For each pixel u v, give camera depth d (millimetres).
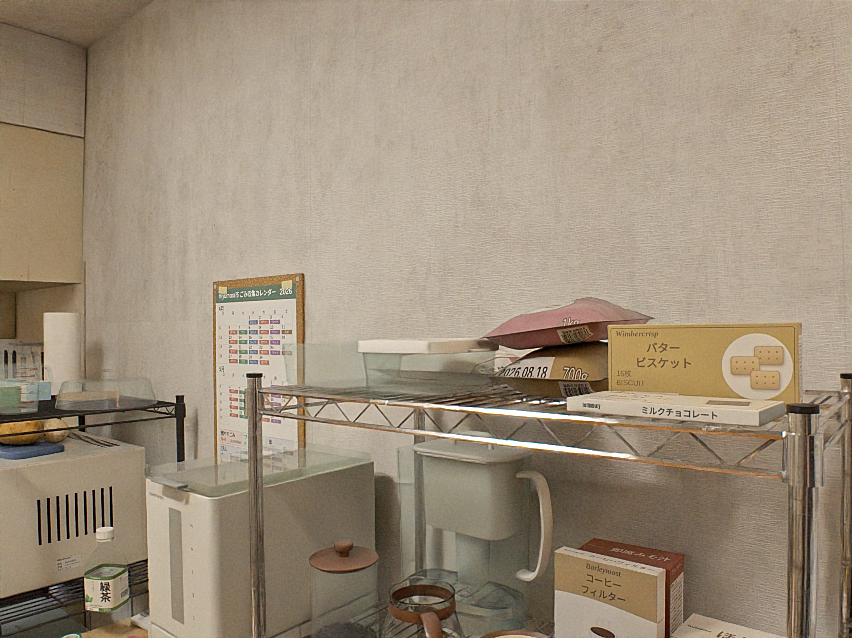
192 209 1582
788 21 741
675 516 826
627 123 871
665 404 498
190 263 1585
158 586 964
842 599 666
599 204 898
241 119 1451
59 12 1771
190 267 1585
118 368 1838
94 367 1945
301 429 1295
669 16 833
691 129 816
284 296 1330
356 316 1207
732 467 448
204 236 1545
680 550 822
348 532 1064
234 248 1463
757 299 766
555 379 648
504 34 999
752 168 769
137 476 1517
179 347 1617
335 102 1249
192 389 1576
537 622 956
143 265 1743
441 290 1078
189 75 1601
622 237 876
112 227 1870
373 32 1184
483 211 1024
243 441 1422
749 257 772
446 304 1071
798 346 533
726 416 465
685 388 586
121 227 1832
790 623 417
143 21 1769
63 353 1724
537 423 959
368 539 1100
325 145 1266
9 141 1837
